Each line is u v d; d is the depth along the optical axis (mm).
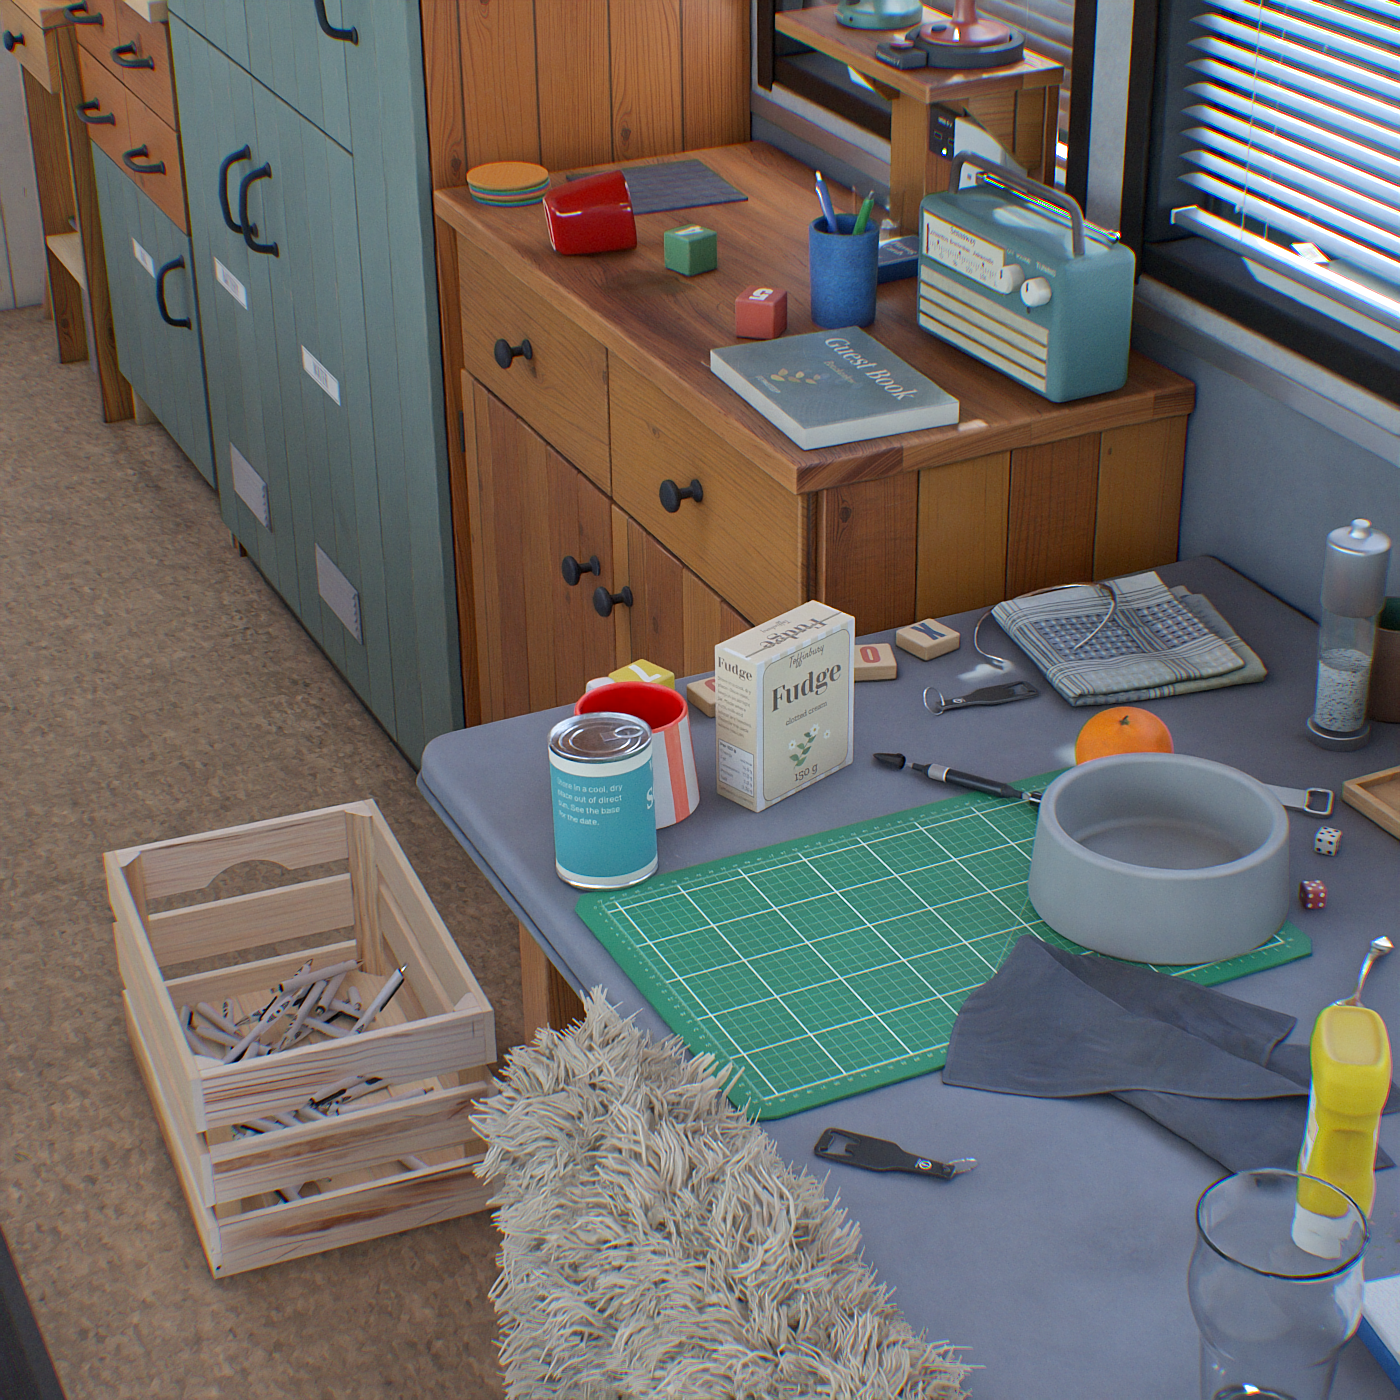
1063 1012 1782
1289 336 2303
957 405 2349
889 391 2370
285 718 3785
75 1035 3108
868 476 2319
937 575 2411
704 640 2587
